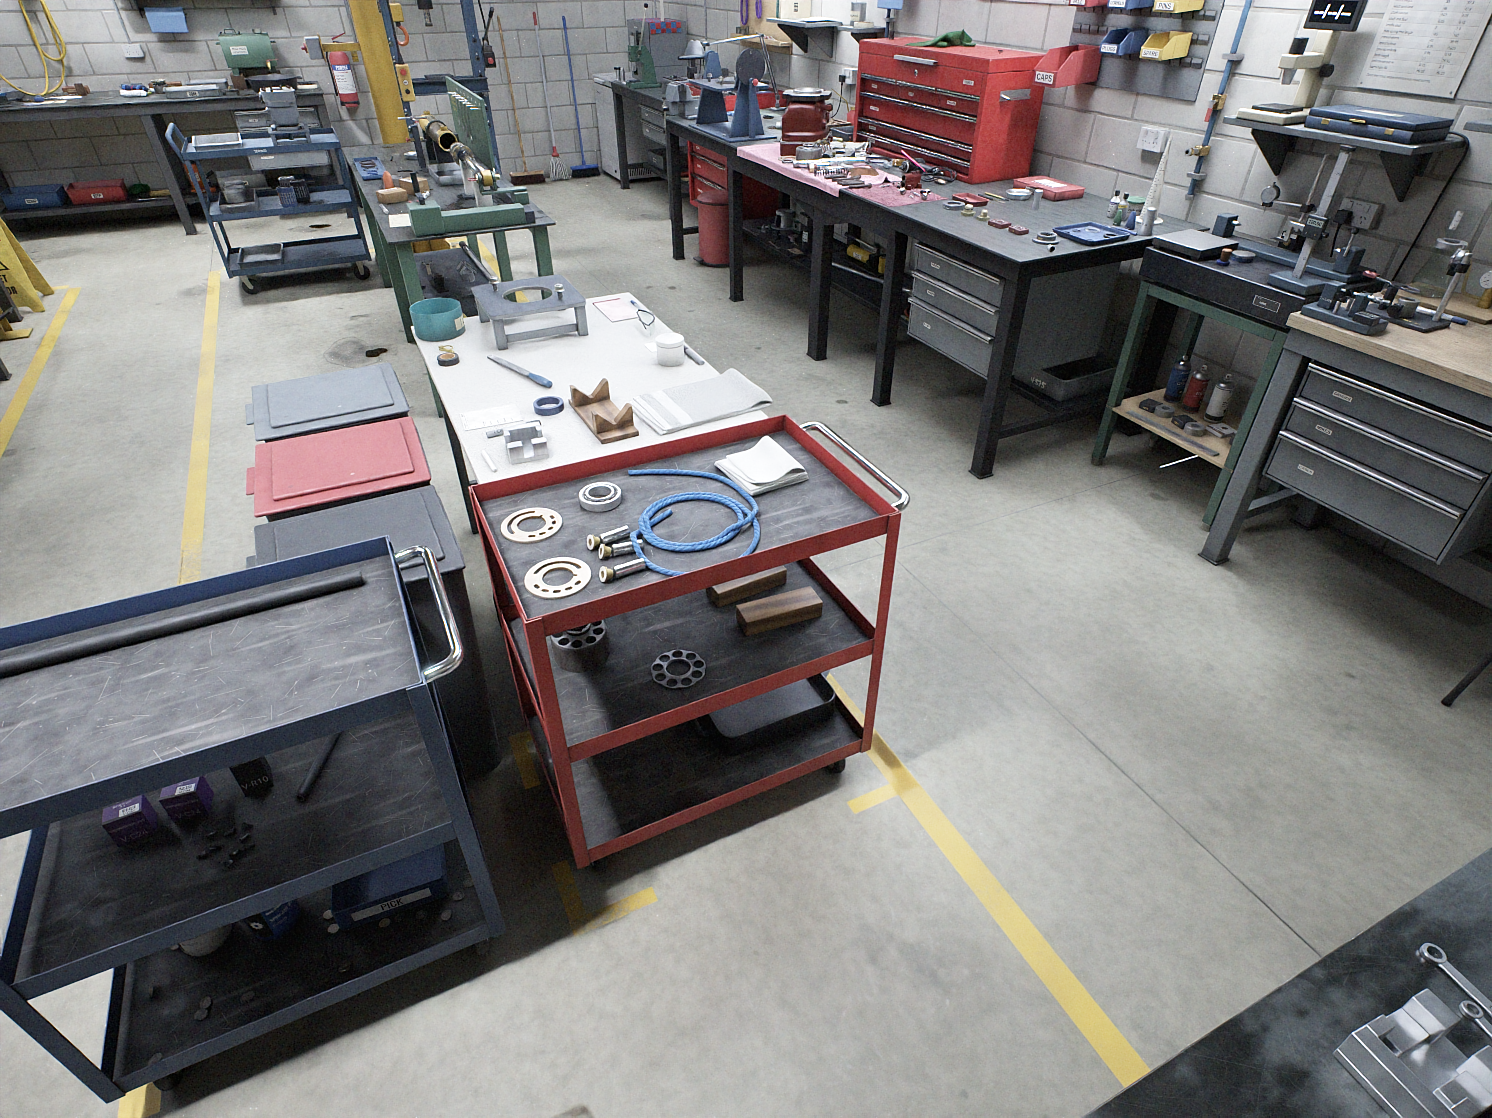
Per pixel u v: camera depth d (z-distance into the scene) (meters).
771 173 4.328
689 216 6.833
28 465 3.549
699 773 2.056
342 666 1.389
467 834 1.522
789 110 4.231
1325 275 2.739
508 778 2.208
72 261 5.838
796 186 4.138
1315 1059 0.822
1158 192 3.222
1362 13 2.604
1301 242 2.897
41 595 2.838
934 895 1.934
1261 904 1.917
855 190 3.743
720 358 4.470
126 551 3.044
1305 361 2.518
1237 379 3.347
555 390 2.294
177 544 3.079
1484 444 2.168
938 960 1.810
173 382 4.225
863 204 3.668
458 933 1.724
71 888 1.438
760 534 1.699
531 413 2.181
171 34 6.285
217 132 6.709
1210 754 2.271
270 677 1.368
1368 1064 0.790
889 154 4.314
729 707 2.227
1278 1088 0.801
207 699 1.329
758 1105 1.586
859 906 1.912
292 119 4.992
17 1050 1.673
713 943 1.842
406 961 1.645
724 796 1.956
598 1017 1.716
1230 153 3.137
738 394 2.227
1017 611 2.760
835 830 2.076
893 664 2.557
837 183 3.834
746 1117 1.570
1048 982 1.772
